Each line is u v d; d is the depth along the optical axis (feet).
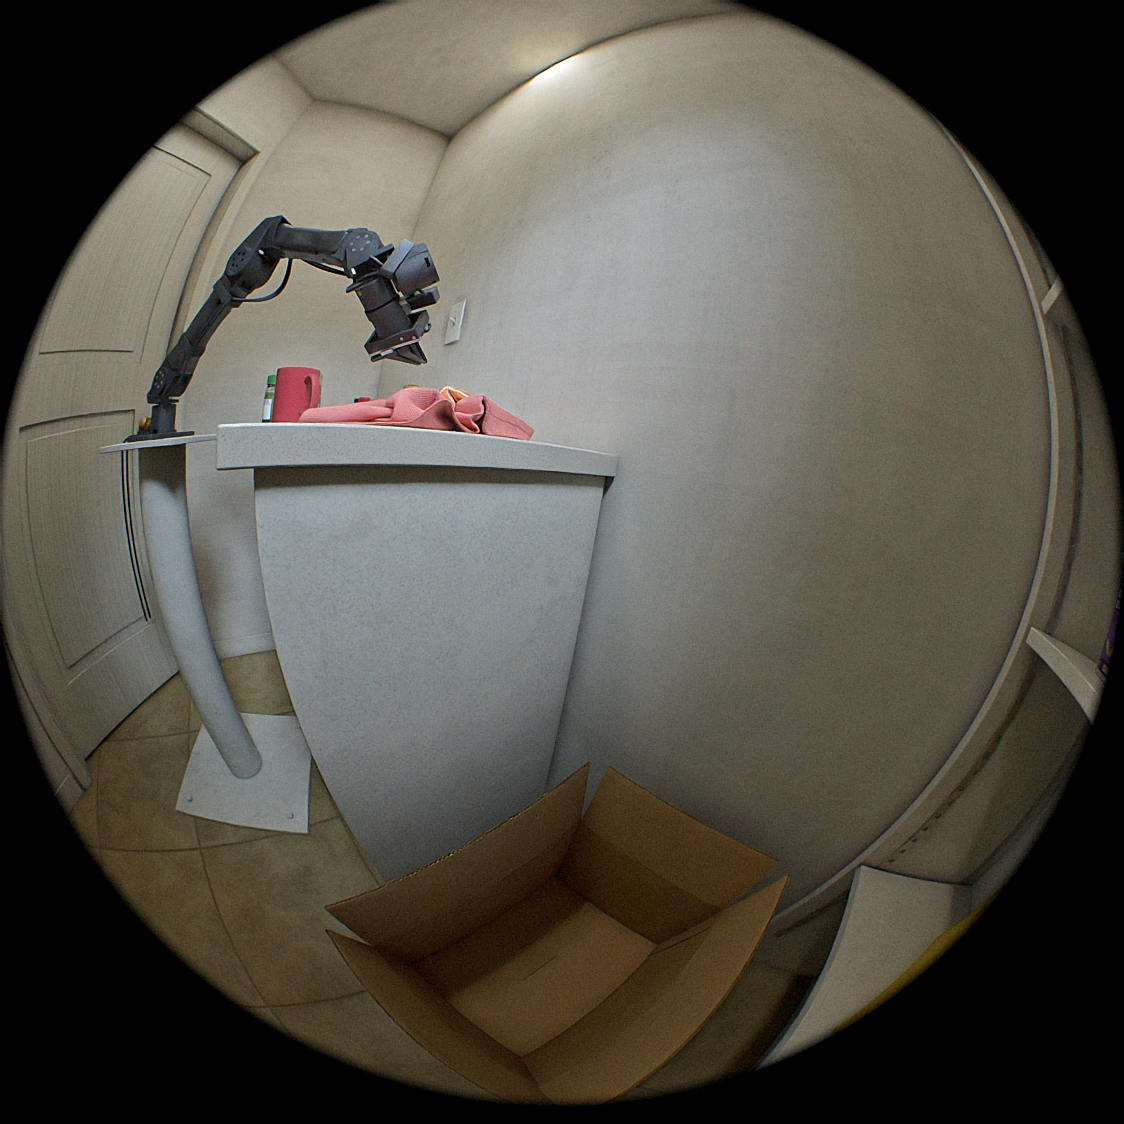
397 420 1.158
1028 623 0.308
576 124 1.324
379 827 1.102
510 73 1.347
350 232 1.045
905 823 0.540
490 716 1.467
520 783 1.875
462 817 1.539
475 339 2.275
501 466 1.099
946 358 0.529
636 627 1.583
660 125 0.958
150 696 1.703
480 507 1.129
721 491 1.253
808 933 0.643
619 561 1.620
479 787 1.569
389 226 2.977
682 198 1.075
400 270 1.180
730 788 1.248
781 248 0.865
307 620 0.778
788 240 0.831
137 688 1.505
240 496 2.912
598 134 1.244
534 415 1.918
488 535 1.187
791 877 0.926
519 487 1.228
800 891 0.859
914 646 0.734
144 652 1.746
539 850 1.287
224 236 1.443
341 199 2.308
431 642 1.123
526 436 1.571
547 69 1.271
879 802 0.719
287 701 2.842
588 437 1.673
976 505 0.542
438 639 1.143
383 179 2.505
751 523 1.181
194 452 2.312
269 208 1.698
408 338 1.459
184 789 1.136
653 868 1.199
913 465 0.720
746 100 0.537
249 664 3.100
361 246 1.069
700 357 1.228
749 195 0.857
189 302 1.520
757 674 1.186
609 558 1.658
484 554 1.197
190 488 2.370
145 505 1.020
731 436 1.196
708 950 0.618
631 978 0.840
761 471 1.132
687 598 1.394
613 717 1.719
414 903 0.737
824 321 0.847
